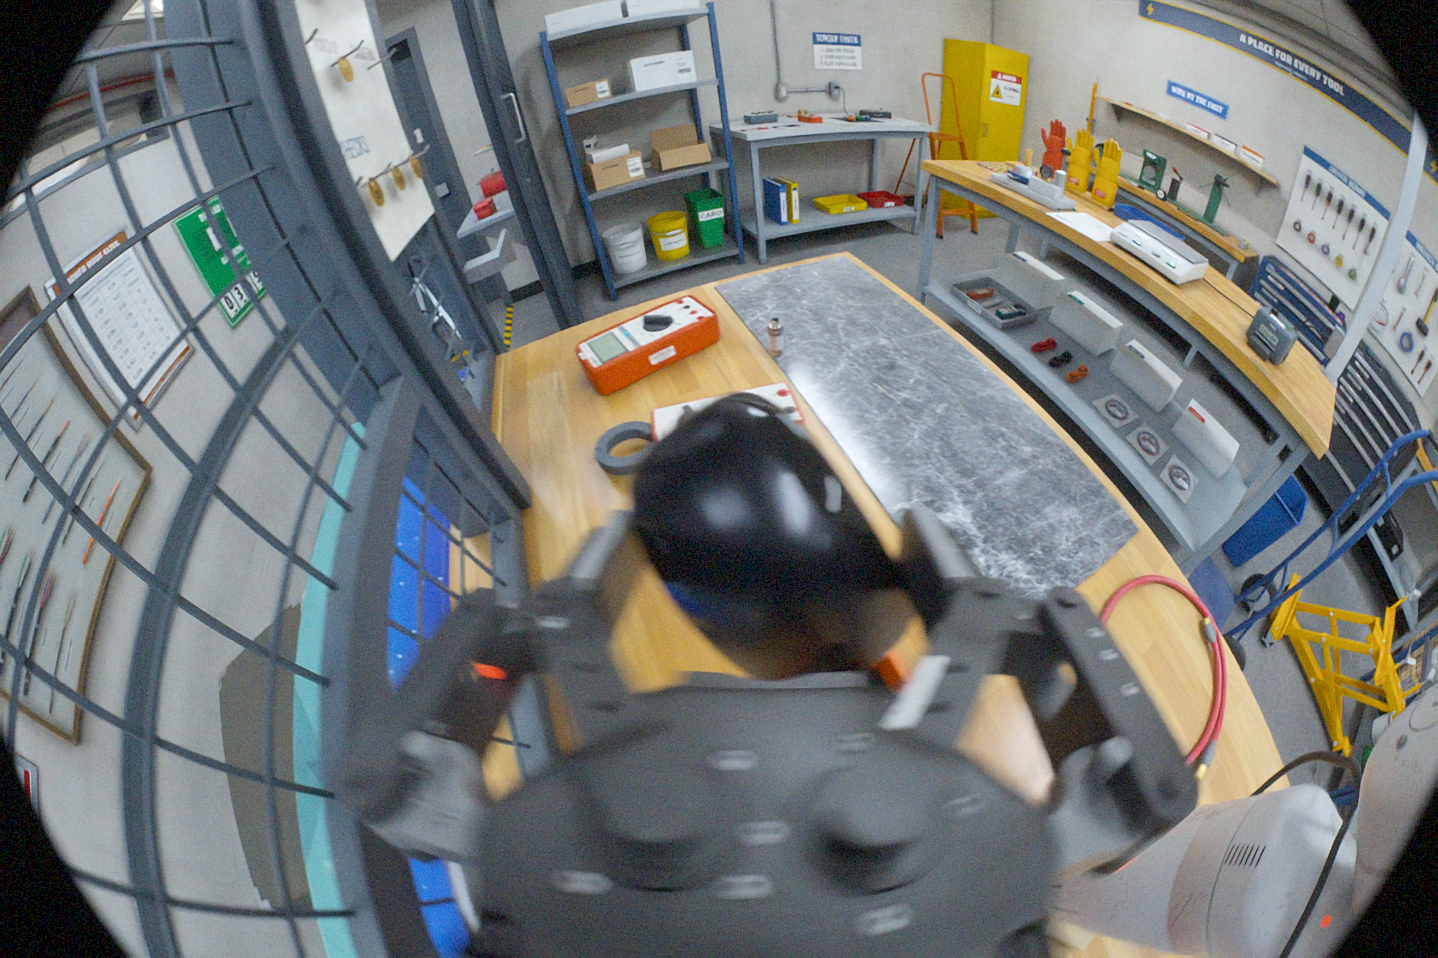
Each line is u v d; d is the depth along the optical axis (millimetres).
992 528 373
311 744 275
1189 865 66
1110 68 1450
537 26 1559
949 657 61
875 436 459
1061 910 133
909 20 2038
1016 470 409
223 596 842
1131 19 991
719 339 605
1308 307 792
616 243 2456
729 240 2795
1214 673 225
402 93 1601
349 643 136
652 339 550
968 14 1991
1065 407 1347
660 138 2247
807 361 550
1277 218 892
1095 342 1469
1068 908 127
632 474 119
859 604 110
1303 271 854
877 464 436
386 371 255
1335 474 807
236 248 1050
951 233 2968
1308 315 809
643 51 1918
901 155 3004
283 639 565
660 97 2200
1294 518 696
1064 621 69
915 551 111
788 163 2839
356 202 195
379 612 166
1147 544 330
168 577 587
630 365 540
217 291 954
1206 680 225
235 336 1109
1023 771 238
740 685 68
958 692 54
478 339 604
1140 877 90
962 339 559
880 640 123
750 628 107
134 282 440
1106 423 1262
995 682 289
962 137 2700
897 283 2461
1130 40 1132
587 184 2320
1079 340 1552
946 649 63
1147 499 1067
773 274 711
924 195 3258
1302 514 689
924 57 2312
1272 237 995
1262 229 1046
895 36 2146
